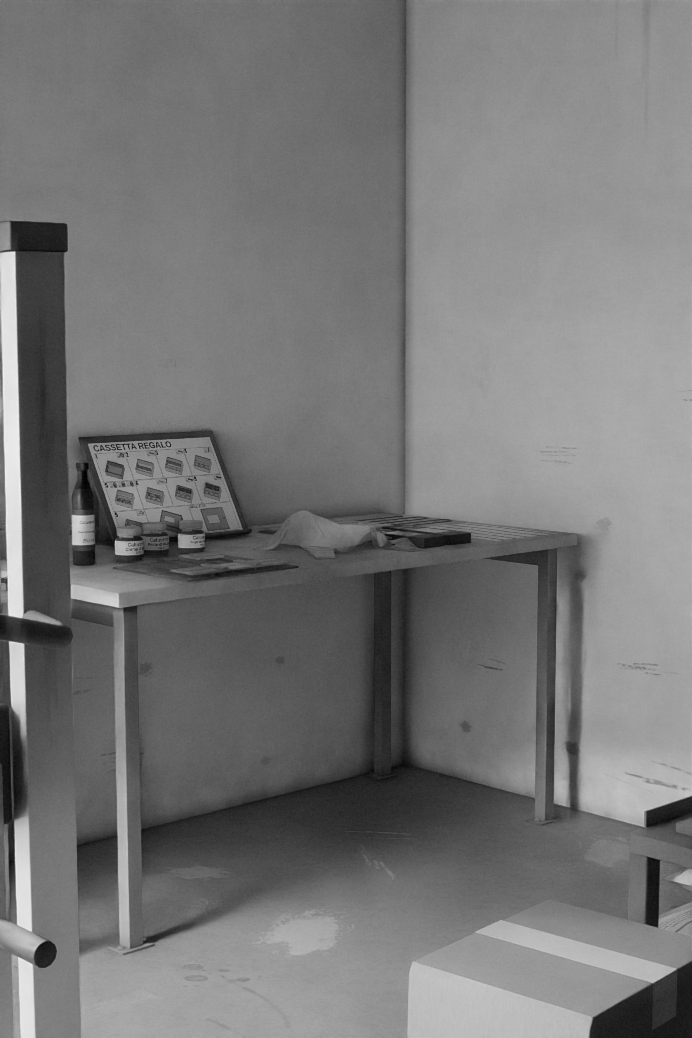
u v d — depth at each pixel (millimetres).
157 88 4571
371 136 5141
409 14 5189
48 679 1726
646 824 1996
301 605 5102
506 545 4523
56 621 1638
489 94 4973
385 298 5240
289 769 5124
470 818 4853
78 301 4452
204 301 4746
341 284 5105
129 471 4508
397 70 5194
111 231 4506
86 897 4167
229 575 3884
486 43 4966
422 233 5224
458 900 4145
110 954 3780
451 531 4544
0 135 4246
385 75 5160
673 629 4633
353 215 5116
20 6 4253
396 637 5401
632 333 4656
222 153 4746
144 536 4219
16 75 4263
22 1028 1768
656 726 4703
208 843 4615
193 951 3800
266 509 4972
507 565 5071
